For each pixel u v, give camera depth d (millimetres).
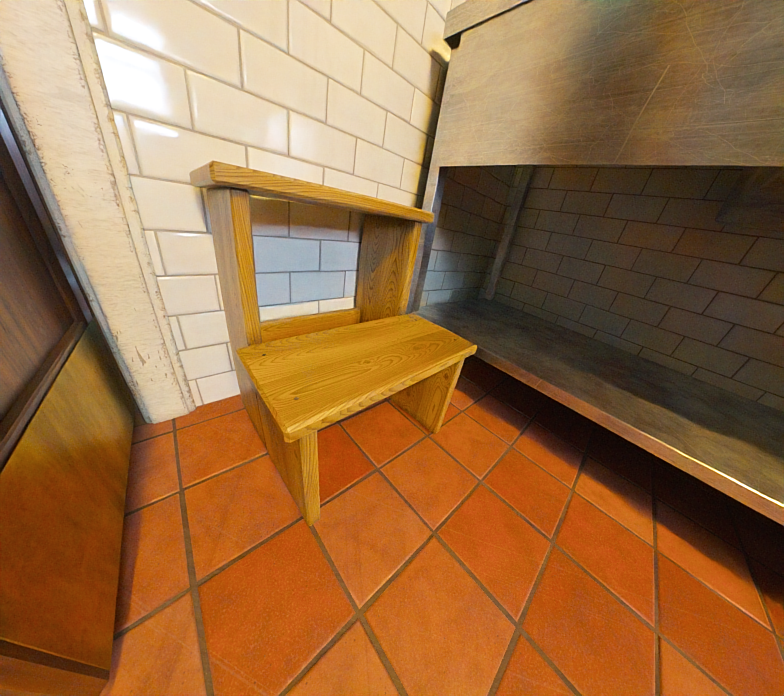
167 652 220
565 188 834
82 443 258
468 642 266
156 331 398
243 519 347
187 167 346
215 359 506
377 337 437
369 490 428
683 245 649
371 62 442
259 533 335
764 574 371
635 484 521
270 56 347
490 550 364
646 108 294
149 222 345
